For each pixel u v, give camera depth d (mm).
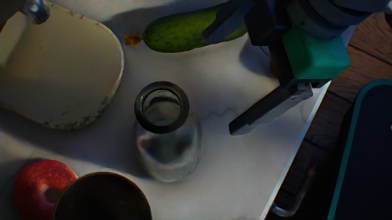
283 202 1917
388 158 1682
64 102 1011
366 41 2035
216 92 1033
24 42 1036
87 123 1005
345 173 1674
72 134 1019
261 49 1049
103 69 1023
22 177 977
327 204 1698
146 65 1045
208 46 1052
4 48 992
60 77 1021
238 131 797
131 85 1038
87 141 1016
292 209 1442
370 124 1704
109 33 1038
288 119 1021
